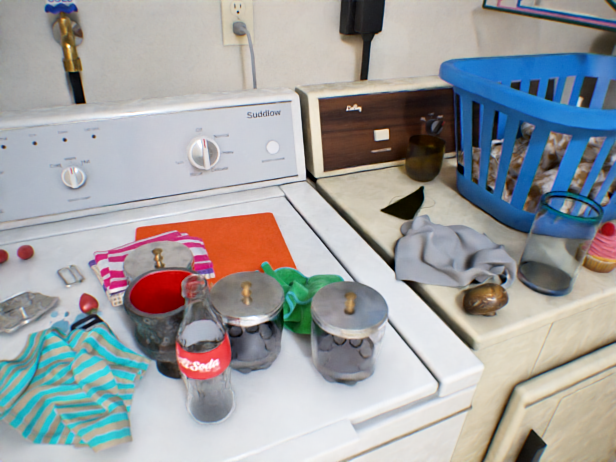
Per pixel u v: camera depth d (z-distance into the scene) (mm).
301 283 672
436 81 1063
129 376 500
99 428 432
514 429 740
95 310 602
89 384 473
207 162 849
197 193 892
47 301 617
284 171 951
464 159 880
